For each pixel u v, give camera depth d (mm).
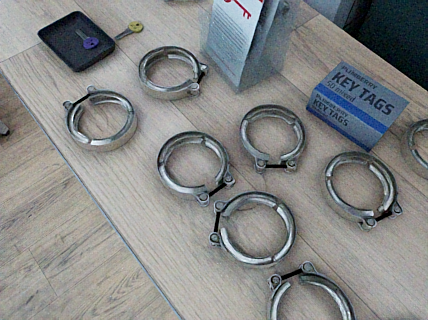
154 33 619
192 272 430
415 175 502
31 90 553
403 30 690
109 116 534
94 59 569
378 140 486
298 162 506
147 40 611
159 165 496
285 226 459
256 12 457
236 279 427
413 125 524
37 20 626
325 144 522
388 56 752
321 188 486
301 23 642
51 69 574
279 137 525
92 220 1404
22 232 1373
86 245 1356
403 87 578
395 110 493
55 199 1441
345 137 529
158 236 449
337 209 464
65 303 1257
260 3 445
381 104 497
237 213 467
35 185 1467
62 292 1274
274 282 408
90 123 527
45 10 639
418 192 489
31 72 570
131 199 472
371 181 495
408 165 509
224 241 432
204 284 423
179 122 533
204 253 441
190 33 622
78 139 495
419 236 459
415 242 455
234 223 460
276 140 523
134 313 1248
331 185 470
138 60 589
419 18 652
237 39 513
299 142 501
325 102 508
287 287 407
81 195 1453
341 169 503
